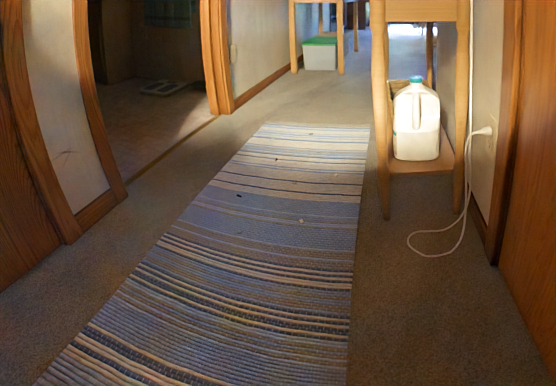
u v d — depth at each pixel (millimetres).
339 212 717
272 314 302
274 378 149
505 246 489
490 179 630
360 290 434
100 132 421
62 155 252
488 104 681
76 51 383
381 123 695
